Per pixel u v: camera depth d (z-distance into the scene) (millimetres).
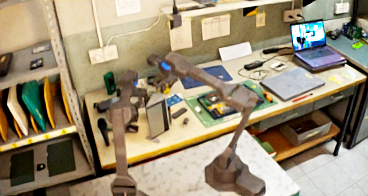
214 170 1319
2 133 1445
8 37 1584
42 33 1668
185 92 1903
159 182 1354
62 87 1608
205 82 1144
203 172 1391
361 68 2062
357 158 2310
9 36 1585
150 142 1540
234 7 1826
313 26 2159
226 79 1995
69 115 1564
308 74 1955
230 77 2016
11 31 1576
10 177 1715
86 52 1841
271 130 2346
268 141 2245
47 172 1764
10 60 1472
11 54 1513
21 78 1339
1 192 1600
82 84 1935
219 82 1141
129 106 1219
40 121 1504
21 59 1512
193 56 2160
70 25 1717
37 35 1660
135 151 1490
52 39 1314
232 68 2122
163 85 1282
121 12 1800
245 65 2088
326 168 2268
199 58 2188
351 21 2589
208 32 2106
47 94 1610
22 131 1555
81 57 1843
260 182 1249
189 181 1350
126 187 1157
